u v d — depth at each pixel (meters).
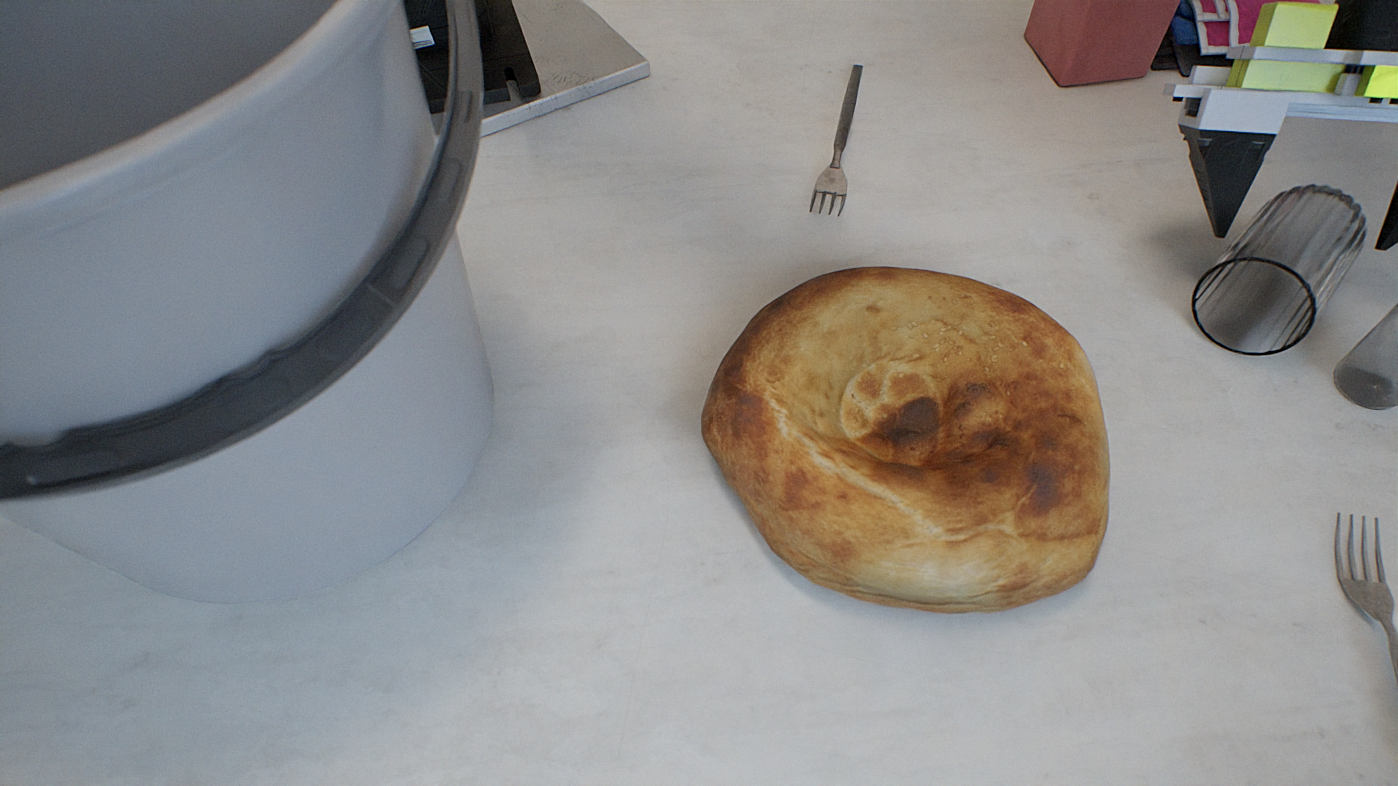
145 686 0.370
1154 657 0.387
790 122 0.604
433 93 0.577
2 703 0.365
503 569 0.405
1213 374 0.481
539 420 0.454
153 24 0.372
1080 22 0.592
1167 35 0.653
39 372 0.225
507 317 0.495
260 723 0.362
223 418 0.255
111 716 0.363
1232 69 0.451
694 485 0.433
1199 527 0.425
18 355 0.217
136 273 0.216
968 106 0.619
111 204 0.192
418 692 0.371
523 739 0.361
